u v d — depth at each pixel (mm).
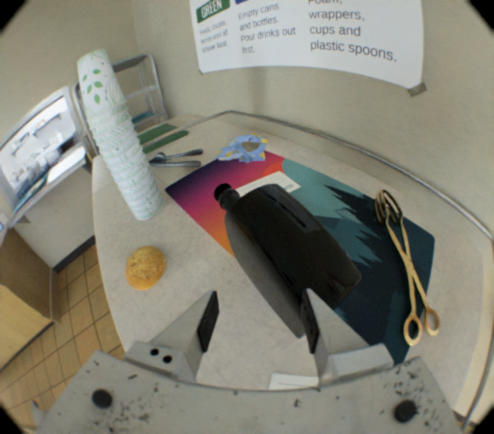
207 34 505
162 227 342
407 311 179
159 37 729
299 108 464
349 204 335
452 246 227
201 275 266
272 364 174
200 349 72
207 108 810
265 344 192
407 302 188
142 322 215
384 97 273
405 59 183
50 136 3057
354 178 398
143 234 334
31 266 928
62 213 1254
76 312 1090
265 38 382
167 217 361
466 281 169
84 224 1490
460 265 195
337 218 314
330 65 318
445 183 244
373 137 348
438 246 237
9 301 491
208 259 285
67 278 1337
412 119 249
